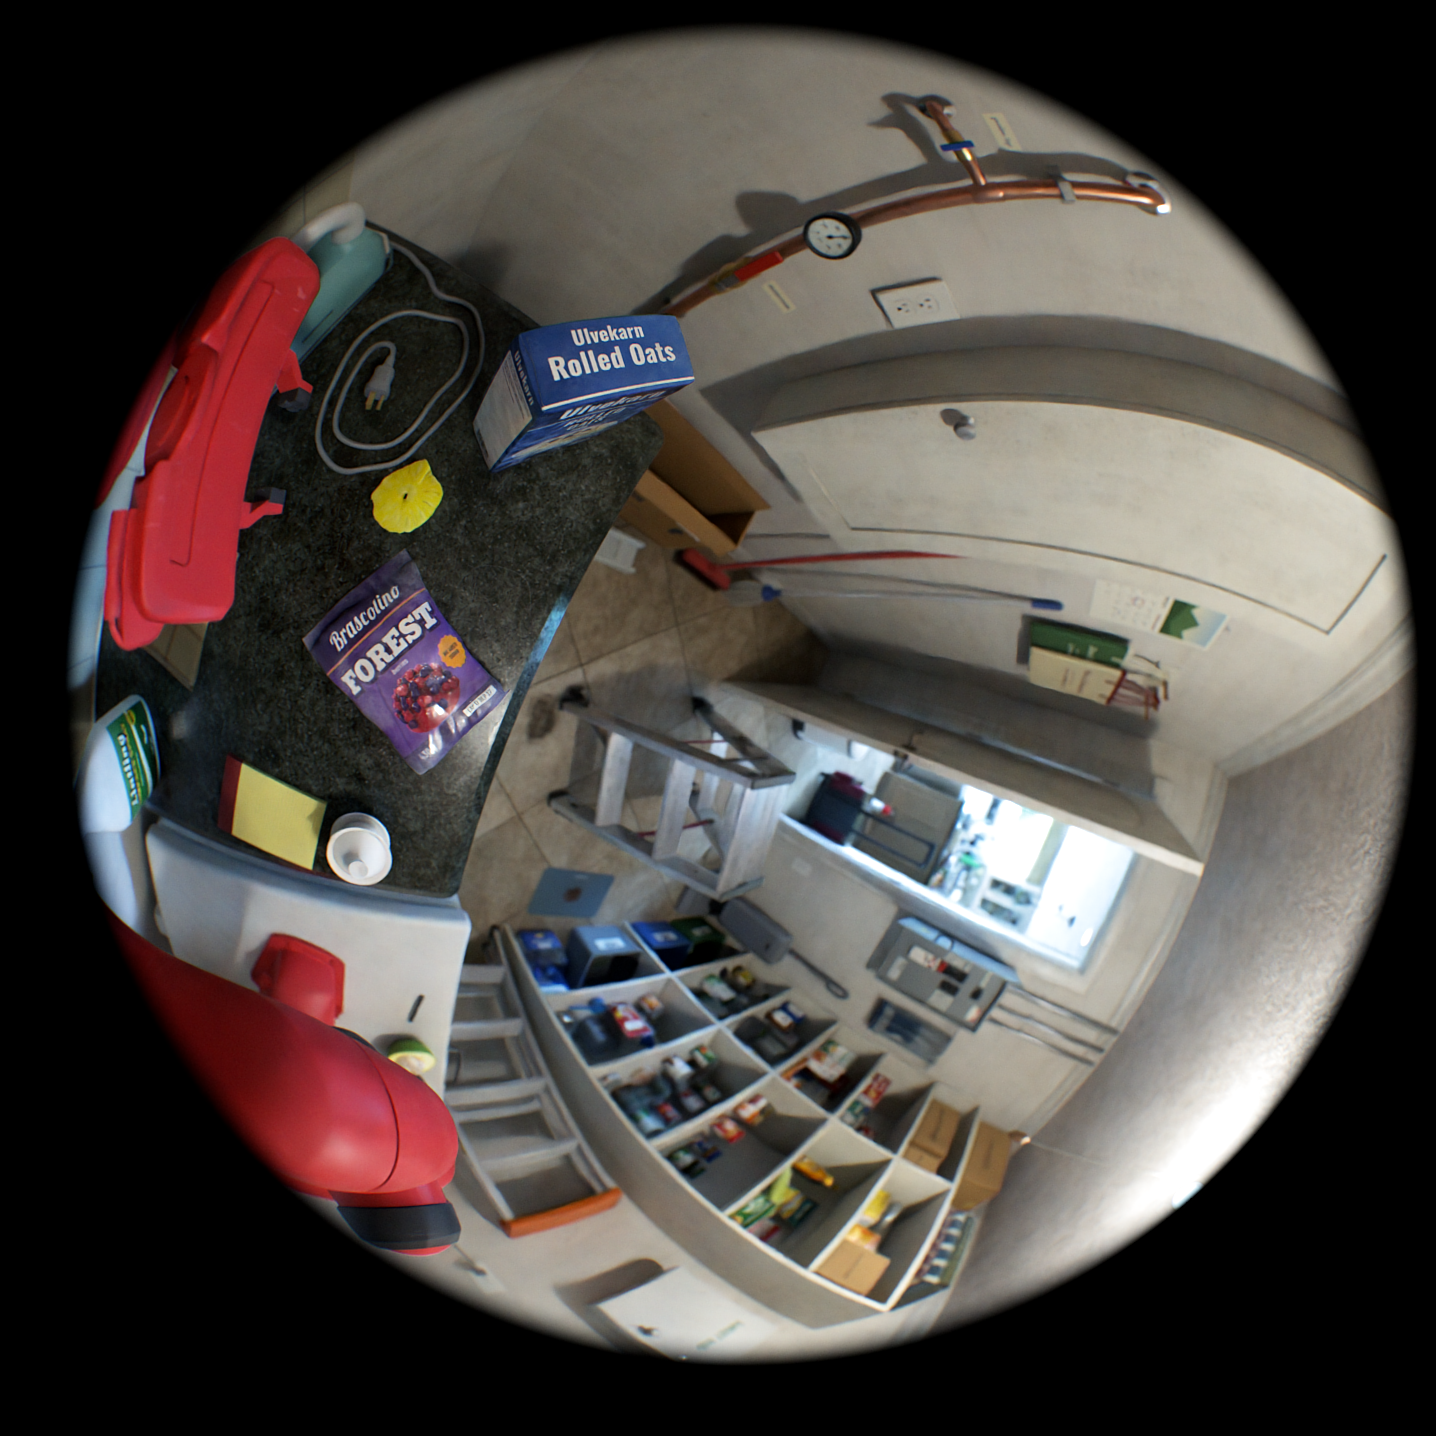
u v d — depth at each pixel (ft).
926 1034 4.497
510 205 0.925
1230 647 1.769
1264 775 1.989
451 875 1.369
